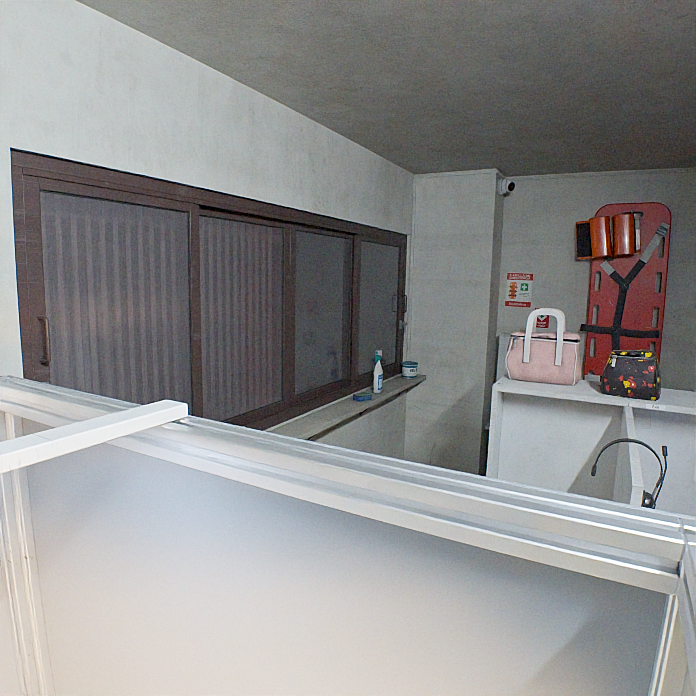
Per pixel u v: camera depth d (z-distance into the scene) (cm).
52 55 122.2
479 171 323.7
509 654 41.2
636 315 309.2
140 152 149.4
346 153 260.8
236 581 56.1
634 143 248.7
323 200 245.0
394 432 356.1
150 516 62.3
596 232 303.3
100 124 136.6
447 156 293.2
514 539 35.8
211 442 49.6
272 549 52.8
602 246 302.5
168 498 60.1
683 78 165.3
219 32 145.2
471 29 140.5
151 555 63.3
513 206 345.4
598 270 316.8
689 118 205.7
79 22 127.3
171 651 64.0
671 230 301.2
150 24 139.7
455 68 168.3
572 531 33.7
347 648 49.5
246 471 47.8
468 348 343.0
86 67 130.8
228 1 127.8
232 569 56.2
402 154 291.5
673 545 30.7
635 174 305.9
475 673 42.9
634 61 155.1
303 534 50.5
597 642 37.5
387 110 214.4
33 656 78.9
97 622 72.1
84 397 64.1
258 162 199.0
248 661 56.9
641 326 308.2
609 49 148.1
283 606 53.1
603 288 316.6
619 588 36.3
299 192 226.2
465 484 39.8
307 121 226.5
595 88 179.9
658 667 34.1
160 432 53.3
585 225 316.4
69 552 73.3
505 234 350.4
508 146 266.3
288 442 48.7
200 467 50.9
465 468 354.3
